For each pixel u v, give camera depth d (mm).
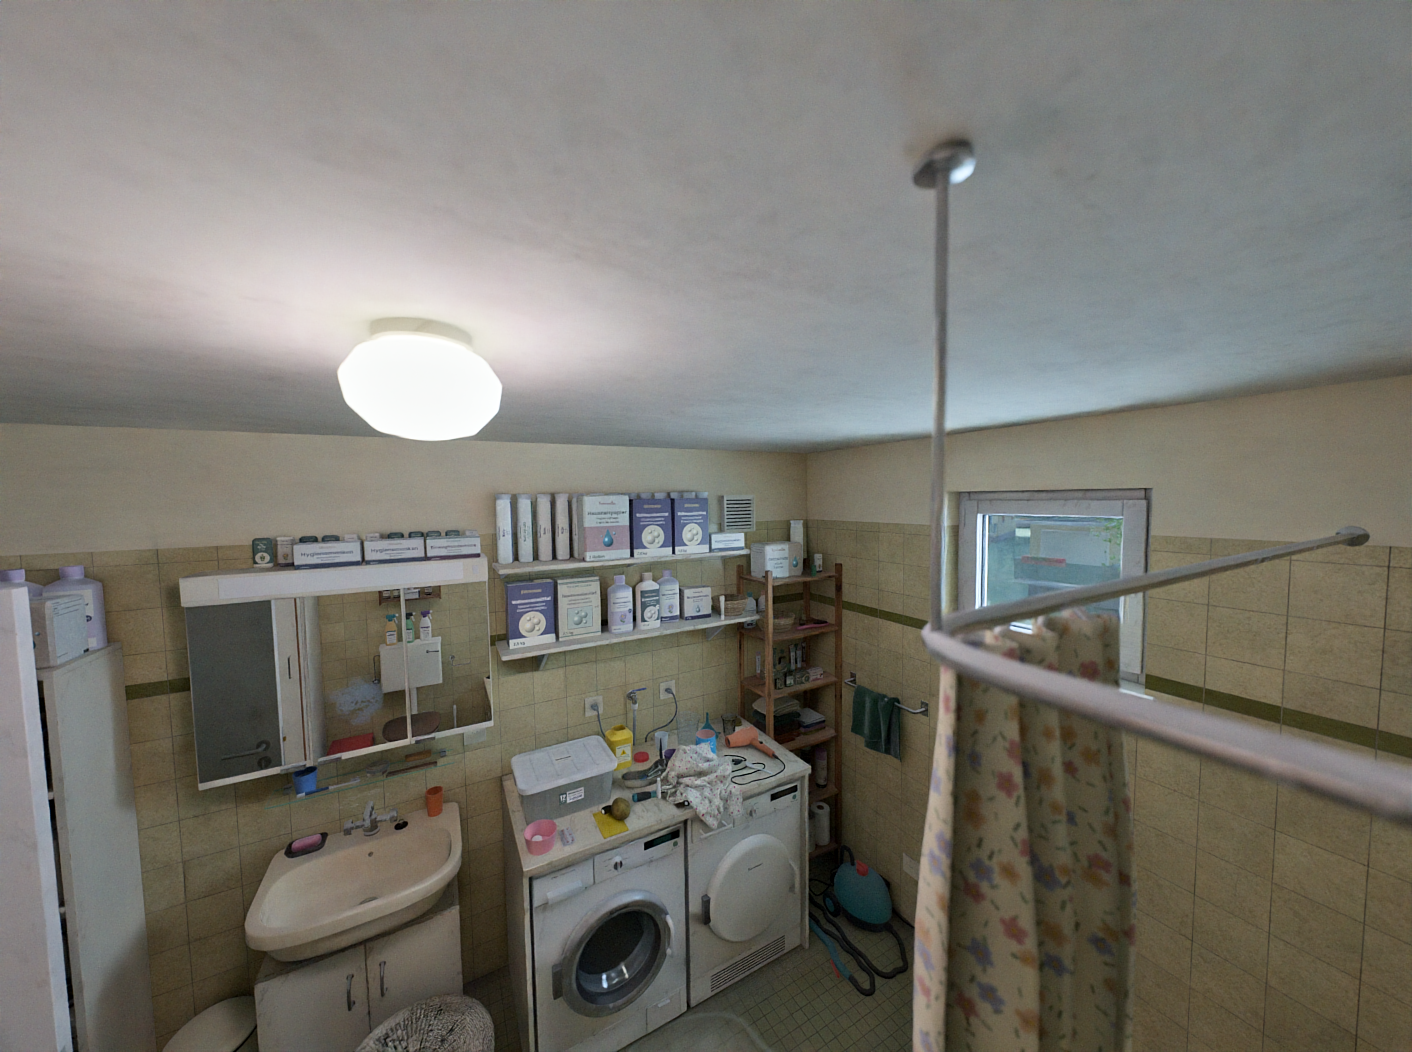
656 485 2464
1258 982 1364
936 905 484
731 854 2032
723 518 2632
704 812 1896
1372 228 479
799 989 2086
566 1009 1743
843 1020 1960
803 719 2770
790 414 1518
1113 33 271
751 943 2135
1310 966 1279
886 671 2465
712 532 2635
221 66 282
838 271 553
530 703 2214
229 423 1517
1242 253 526
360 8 250
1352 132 349
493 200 412
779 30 266
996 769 464
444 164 367
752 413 1489
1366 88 311
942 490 383
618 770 2197
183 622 1651
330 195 402
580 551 2136
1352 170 391
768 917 2114
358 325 697
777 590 2865
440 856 1889
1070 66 291
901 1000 2034
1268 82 305
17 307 616
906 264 539
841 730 2749
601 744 2101
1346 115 333
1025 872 452
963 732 480
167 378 970
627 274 552
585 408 1363
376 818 1885
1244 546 1353
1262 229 478
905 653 2359
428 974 1731
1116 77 299
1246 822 1371
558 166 371
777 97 310
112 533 1562
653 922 1867
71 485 1516
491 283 569
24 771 880
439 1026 1562
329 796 1869
